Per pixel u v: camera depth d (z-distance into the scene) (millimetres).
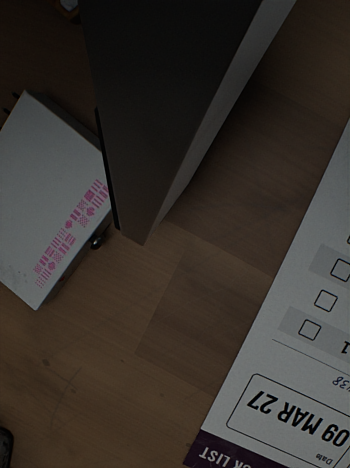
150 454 154
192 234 109
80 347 138
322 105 83
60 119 90
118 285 123
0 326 142
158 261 116
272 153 92
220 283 114
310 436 132
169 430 146
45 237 108
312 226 99
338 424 127
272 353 121
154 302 123
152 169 52
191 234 109
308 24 73
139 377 138
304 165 92
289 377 123
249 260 109
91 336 135
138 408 145
